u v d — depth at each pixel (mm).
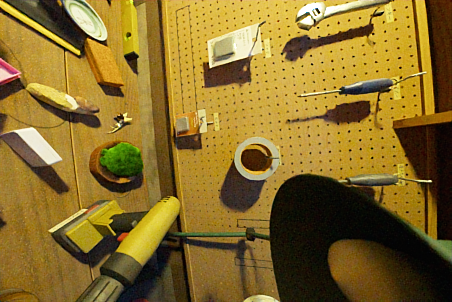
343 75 280
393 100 259
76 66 275
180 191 388
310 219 132
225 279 375
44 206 214
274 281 340
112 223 240
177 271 456
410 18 244
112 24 364
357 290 68
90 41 281
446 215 262
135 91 440
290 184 121
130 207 387
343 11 243
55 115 238
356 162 282
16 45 193
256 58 323
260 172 286
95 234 244
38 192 209
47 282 206
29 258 191
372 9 259
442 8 239
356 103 304
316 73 292
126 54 395
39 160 189
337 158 291
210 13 345
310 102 299
